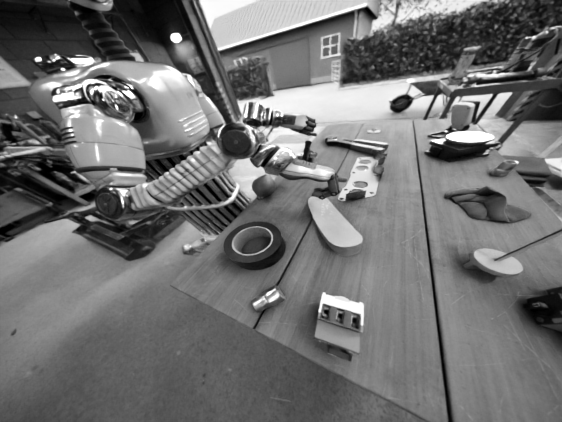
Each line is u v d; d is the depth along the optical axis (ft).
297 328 0.805
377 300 0.846
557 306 0.646
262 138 0.915
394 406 1.985
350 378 0.654
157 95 1.436
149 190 1.068
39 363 2.898
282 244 1.091
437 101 11.839
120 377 2.583
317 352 0.727
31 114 7.001
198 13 8.964
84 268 4.480
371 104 14.180
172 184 1.044
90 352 2.911
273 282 1.001
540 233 0.986
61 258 4.933
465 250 0.975
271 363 2.445
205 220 2.993
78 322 3.357
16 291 4.220
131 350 2.840
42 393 2.576
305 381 2.253
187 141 1.802
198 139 1.982
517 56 4.294
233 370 2.448
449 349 0.674
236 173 7.637
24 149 3.203
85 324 3.304
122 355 2.804
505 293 0.788
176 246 4.597
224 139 0.834
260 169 7.581
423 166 1.711
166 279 3.826
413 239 1.082
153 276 3.944
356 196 1.425
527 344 0.652
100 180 1.180
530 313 0.721
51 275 4.464
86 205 7.354
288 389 2.220
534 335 0.668
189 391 2.347
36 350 3.069
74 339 3.117
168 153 1.832
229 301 0.953
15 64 6.516
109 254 4.754
